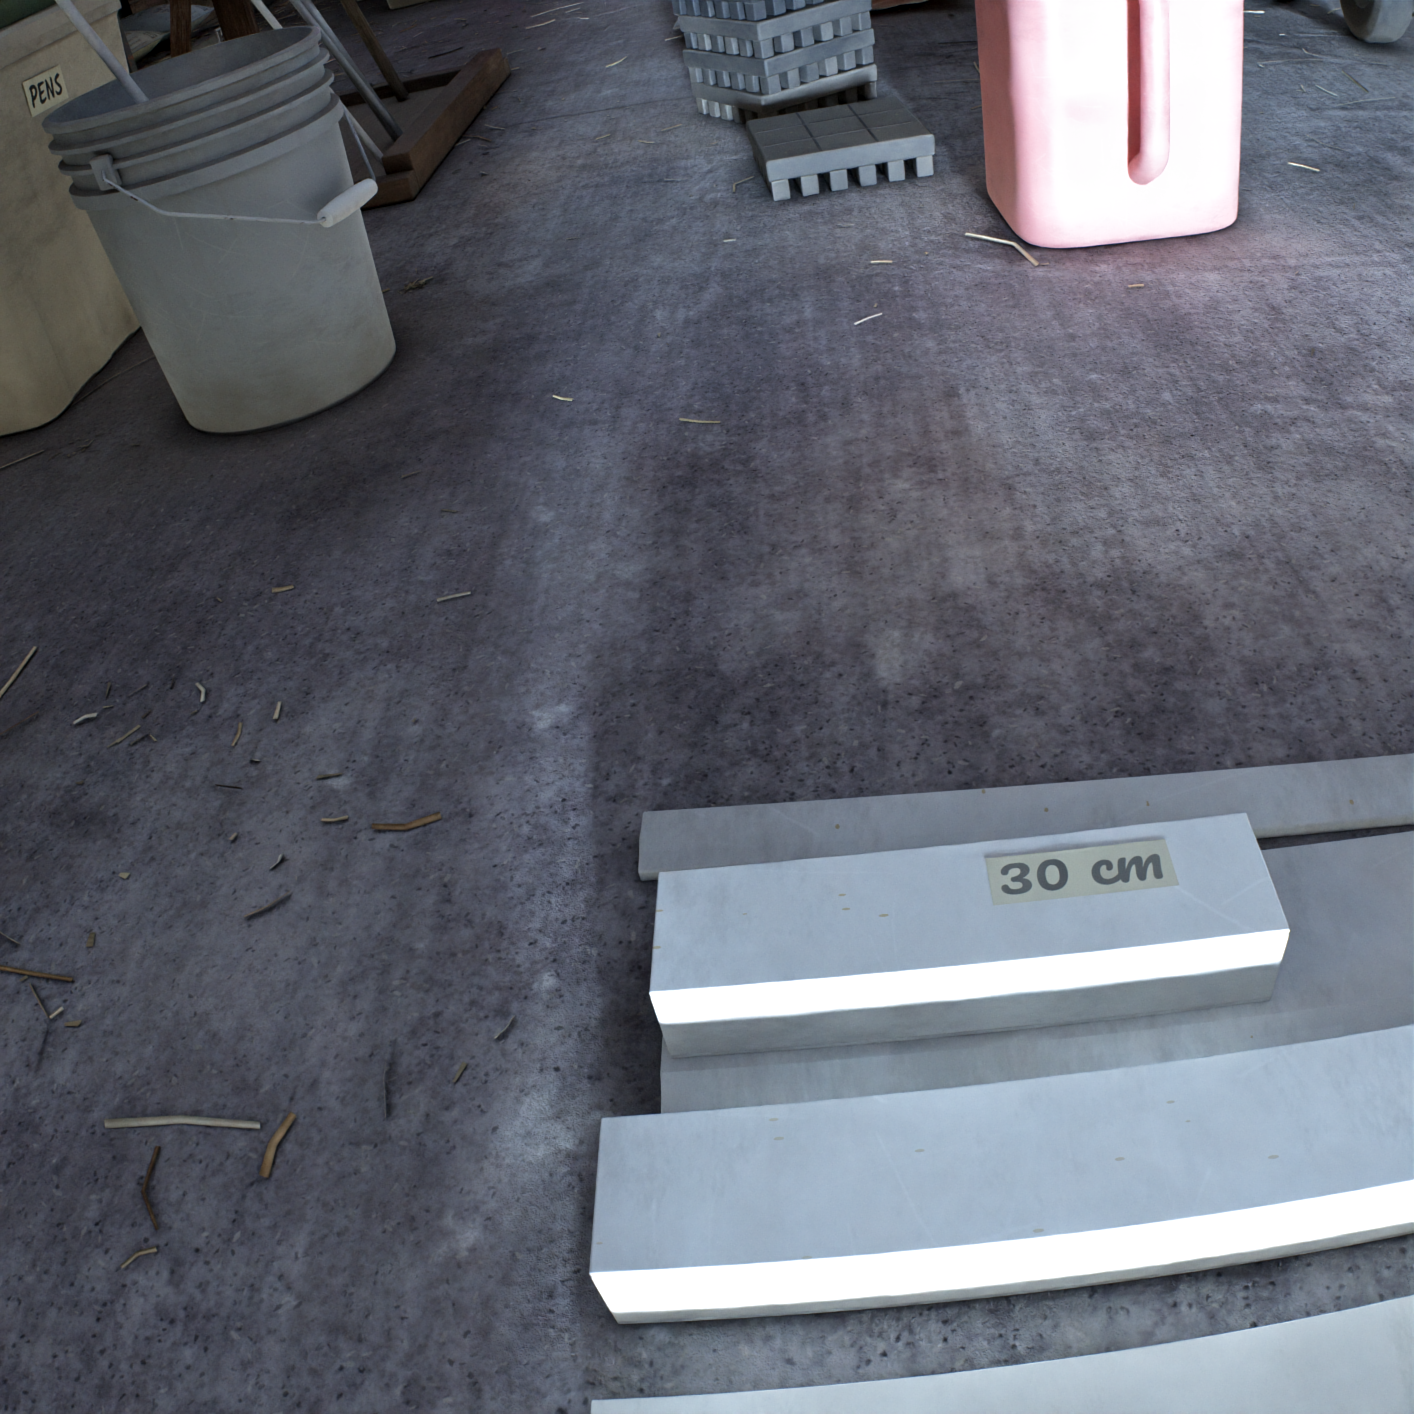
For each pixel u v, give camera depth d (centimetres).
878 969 55.9
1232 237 130.2
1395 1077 48.5
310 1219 58.6
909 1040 59.1
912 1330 50.0
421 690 90.3
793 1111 53.1
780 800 75.7
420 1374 51.7
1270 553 86.1
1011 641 83.5
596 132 203.0
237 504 118.8
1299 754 71.1
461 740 85.2
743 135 186.9
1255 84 175.7
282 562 108.3
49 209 142.7
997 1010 57.3
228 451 128.8
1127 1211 46.8
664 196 168.9
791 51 180.7
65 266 147.2
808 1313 51.3
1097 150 125.4
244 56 129.2
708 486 105.5
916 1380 46.6
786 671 85.0
